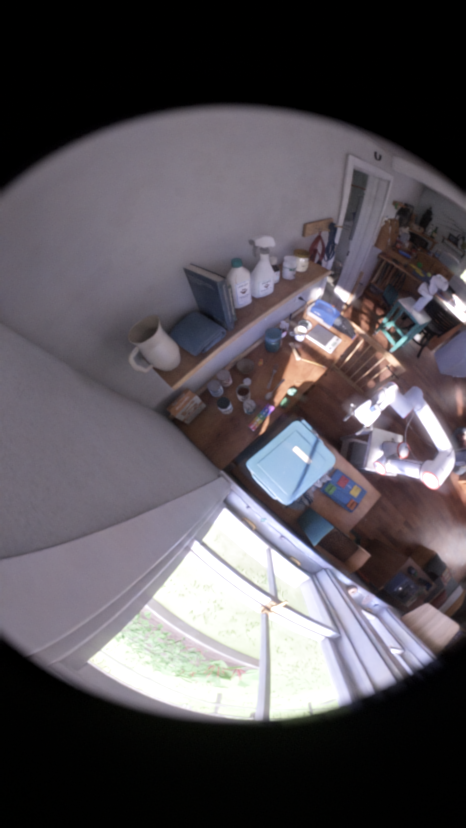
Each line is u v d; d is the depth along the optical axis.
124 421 0.536
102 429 0.382
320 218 0.564
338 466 1.201
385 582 0.799
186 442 1.038
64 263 0.237
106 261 0.311
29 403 0.209
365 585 0.968
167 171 0.165
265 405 1.168
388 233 0.898
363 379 1.974
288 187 0.339
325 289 2.369
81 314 0.376
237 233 0.470
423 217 0.776
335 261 2.297
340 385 1.990
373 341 1.265
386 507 1.586
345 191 0.393
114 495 0.250
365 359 2.031
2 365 0.177
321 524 0.836
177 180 0.204
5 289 0.163
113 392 0.654
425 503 1.490
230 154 0.158
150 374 0.780
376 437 1.203
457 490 1.407
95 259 0.287
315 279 0.684
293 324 1.294
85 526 0.158
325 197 0.431
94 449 0.299
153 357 0.533
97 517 0.185
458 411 1.670
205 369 1.077
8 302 0.190
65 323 0.357
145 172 0.144
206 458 1.109
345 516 1.104
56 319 0.328
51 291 0.265
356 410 0.809
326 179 0.315
